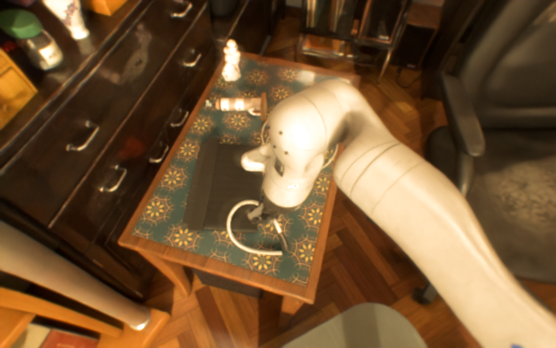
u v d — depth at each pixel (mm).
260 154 503
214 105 943
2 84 502
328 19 1654
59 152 598
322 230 740
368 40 1645
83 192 689
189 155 846
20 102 531
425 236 249
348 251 1298
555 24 748
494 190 889
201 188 771
